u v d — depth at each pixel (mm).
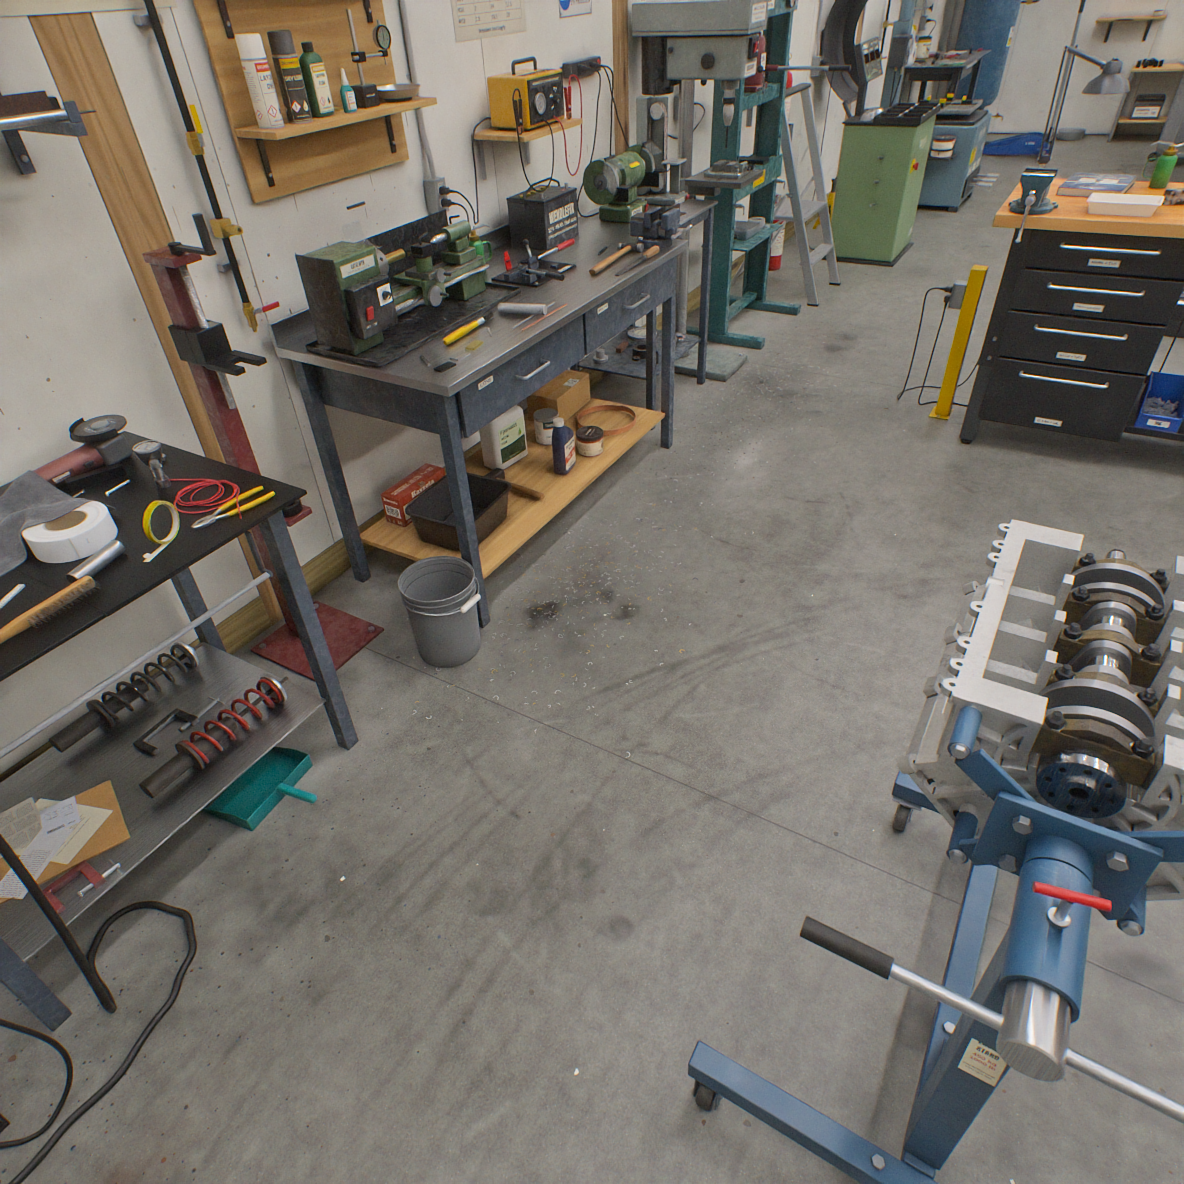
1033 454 3498
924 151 5476
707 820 2100
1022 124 8799
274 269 2427
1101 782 993
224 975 1842
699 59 3536
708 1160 1518
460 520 2491
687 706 2422
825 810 2108
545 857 2036
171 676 2273
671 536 3143
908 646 2585
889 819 2078
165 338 2201
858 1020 1698
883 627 2662
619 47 3626
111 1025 1771
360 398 2484
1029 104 8681
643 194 3773
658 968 1801
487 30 2903
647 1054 1664
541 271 2865
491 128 3030
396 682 2566
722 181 3718
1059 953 872
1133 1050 1639
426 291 2493
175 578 2299
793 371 4319
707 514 3254
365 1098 1628
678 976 1785
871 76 5244
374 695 2525
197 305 2047
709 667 2551
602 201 3384
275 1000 1791
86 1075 1696
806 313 4992
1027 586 1358
